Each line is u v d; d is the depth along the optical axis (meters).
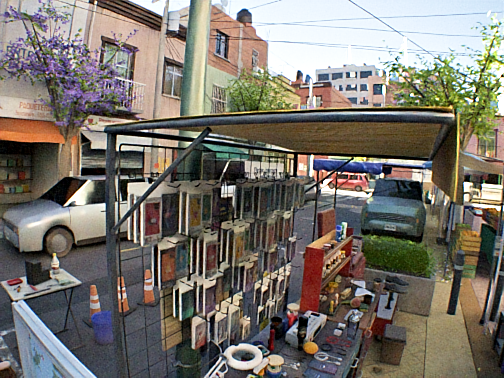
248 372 1.470
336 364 1.535
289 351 1.679
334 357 1.600
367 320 2.080
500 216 2.991
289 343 1.768
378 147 1.435
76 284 2.516
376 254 3.956
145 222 0.906
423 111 0.414
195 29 1.384
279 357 1.457
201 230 1.135
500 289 3.090
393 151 1.580
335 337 1.827
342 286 2.763
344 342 1.764
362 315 2.164
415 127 0.723
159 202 0.949
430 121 0.411
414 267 3.693
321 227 3.413
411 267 3.715
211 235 1.198
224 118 0.627
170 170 0.762
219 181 1.331
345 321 2.080
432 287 3.419
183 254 1.162
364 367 2.519
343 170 3.044
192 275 1.223
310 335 1.749
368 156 1.870
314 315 2.009
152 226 0.931
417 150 1.429
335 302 2.281
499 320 2.539
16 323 0.921
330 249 2.480
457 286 3.386
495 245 2.984
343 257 2.932
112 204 0.936
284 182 1.805
